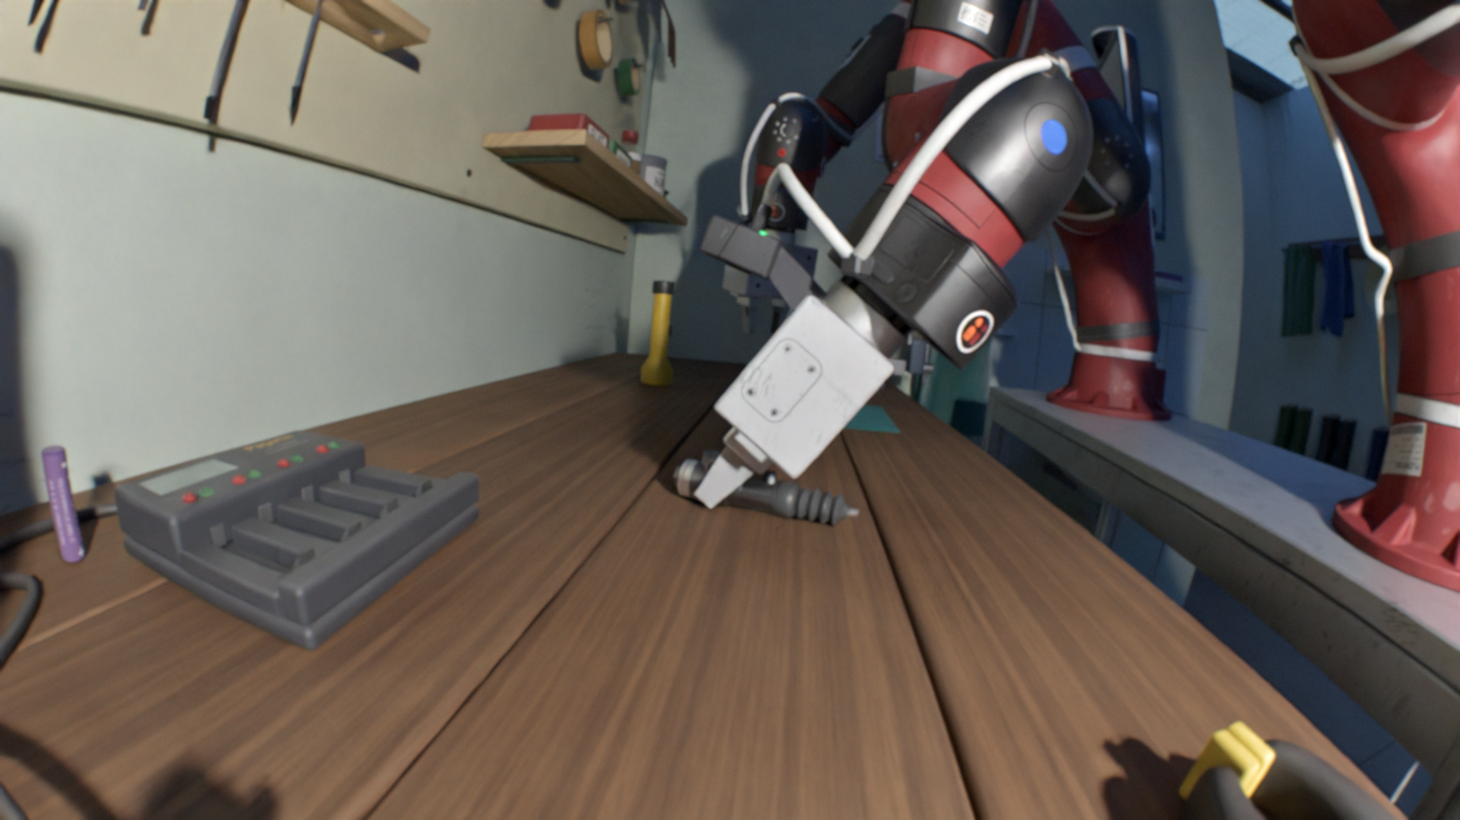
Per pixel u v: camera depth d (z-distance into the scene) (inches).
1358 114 6.66
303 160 14.53
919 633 8.44
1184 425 25.36
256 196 12.84
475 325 27.57
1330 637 6.06
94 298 7.56
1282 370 86.61
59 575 4.26
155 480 6.41
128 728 2.82
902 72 15.48
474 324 27.46
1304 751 2.75
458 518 10.21
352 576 6.63
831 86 33.43
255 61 10.79
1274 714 4.47
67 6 4.08
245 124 11.14
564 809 4.37
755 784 5.04
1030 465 52.50
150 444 9.62
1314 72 7.58
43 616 3.26
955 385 49.11
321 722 4.55
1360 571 6.00
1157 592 9.10
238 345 12.92
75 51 4.86
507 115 26.23
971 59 15.24
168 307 10.11
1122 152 21.40
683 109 53.35
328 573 6.12
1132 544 51.73
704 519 13.04
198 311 11.23
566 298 39.50
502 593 8.52
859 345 10.88
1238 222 47.15
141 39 6.70
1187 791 3.60
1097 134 21.71
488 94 24.05
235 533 6.83
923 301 10.59
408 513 8.48
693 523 12.73
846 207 52.52
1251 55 75.54
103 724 2.58
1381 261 7.56
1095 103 21.49
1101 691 6.24
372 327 19.54
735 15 51.92
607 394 28.71
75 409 7.08
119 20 5.80
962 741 5.65
